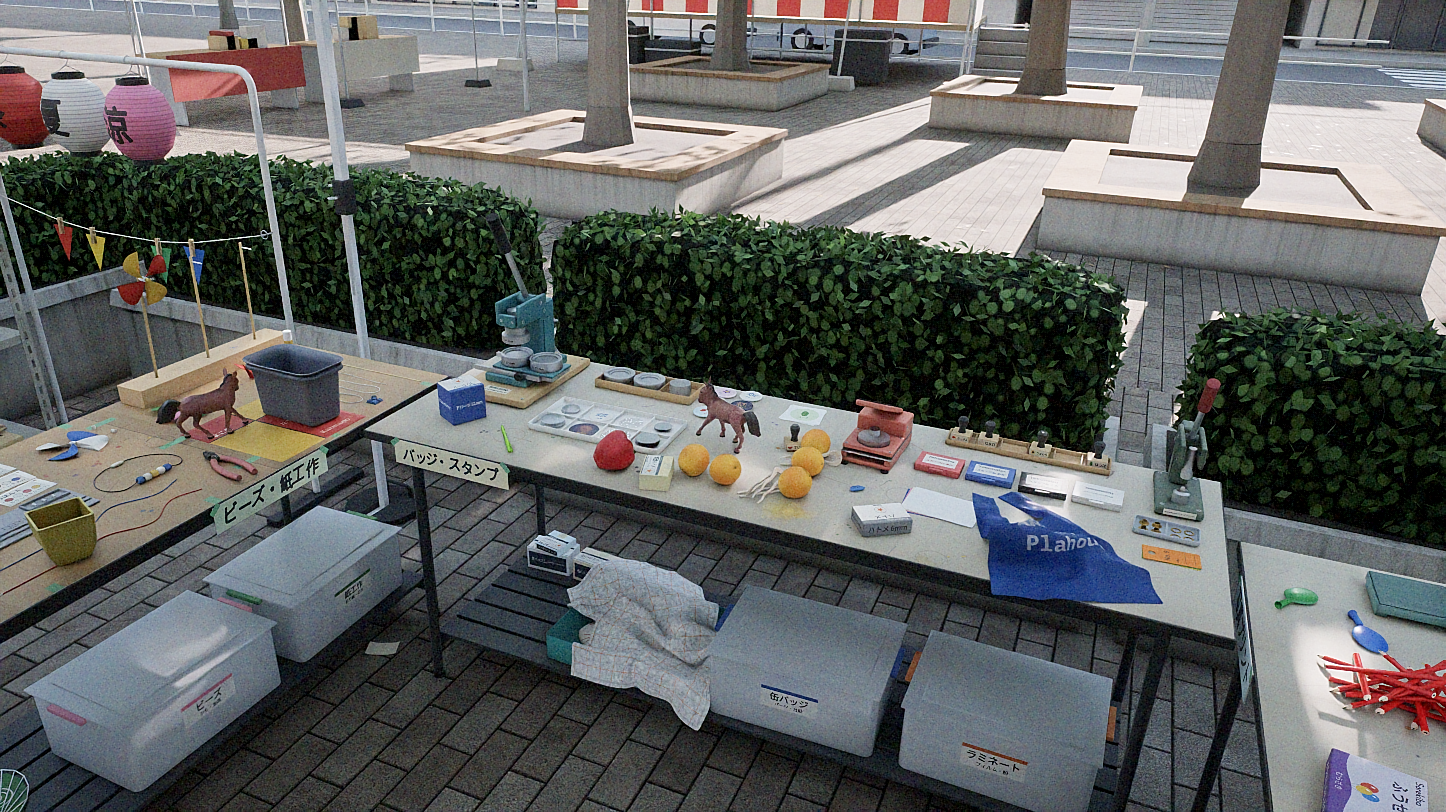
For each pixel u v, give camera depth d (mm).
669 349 3004
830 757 2137
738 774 2244
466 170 7205
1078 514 1963
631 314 3023
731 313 2866
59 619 2700
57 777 2030
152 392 2315
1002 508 1977
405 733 2336
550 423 2246
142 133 2932
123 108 2900
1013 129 11131
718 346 2917
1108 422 2947
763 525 1896
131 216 3755
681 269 2899
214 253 3647
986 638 2723
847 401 2830
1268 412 2401
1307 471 2403
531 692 2477
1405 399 2256
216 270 3678
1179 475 2037
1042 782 1971
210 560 2984
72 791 1998
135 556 1769
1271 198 6456
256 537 3103
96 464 2053
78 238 3983
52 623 2683
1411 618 1646
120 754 1956
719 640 2219
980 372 2634
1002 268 2625
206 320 3691
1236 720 2447
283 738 2312
